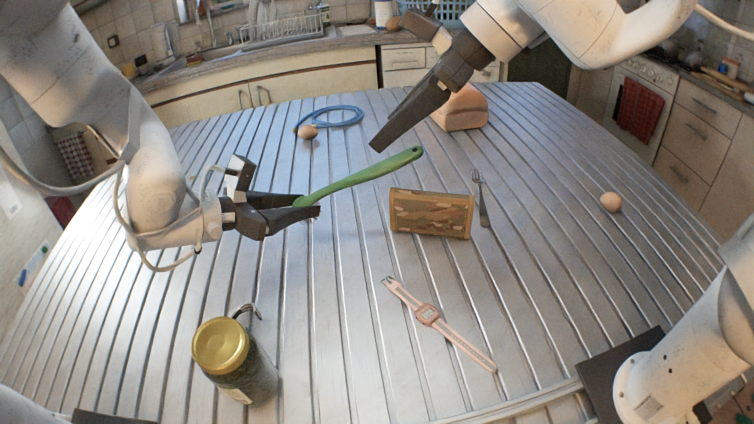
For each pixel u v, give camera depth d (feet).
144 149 0.987
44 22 0.361
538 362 1.282
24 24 0.316
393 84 4.933
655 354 0.870
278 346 1.461
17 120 3.094
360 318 1.551
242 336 1.052
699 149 3.965
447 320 1.510
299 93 4.761
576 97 7.475
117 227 2.201
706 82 3.487
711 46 4.084
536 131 2.955
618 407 0.944
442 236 2.002
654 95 4.639
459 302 1.584
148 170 0.930
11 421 0.431
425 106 1.089
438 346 1.408
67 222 3.522
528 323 1.446
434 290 1.689
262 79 4.504
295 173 2.575
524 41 0.982
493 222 2.010
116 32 4.701
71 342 1.343
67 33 0.501
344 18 5.718
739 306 0.379
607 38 0.653
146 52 5.205
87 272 1.808
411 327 1.539
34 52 0.436
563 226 1.935
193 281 1.757
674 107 4.362
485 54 1.063
